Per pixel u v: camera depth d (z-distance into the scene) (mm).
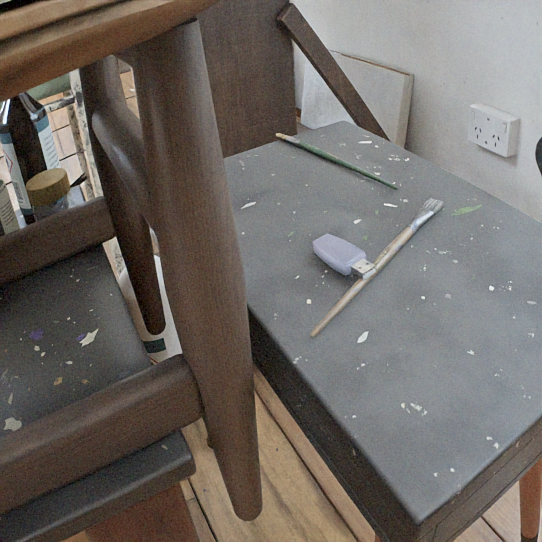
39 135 488
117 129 342
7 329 386
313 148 504
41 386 330
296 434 694
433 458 220
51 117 2216
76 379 334
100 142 389
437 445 226
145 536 314
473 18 947
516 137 944
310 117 1608
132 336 365
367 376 266
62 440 245
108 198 458
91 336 369
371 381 263
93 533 287
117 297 406
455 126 1109
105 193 457
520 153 960
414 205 406
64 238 449
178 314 253
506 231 363
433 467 217
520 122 933
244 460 321
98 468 267
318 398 259
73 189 598
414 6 1089
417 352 275
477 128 997
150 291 521
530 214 985
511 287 310
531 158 937
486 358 265
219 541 574
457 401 244
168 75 192
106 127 362
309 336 295
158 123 202
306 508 601
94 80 398
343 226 390
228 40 851
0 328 388
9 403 318
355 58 1331
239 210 427
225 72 875
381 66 1243
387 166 470
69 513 250
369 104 1286
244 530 584
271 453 673
